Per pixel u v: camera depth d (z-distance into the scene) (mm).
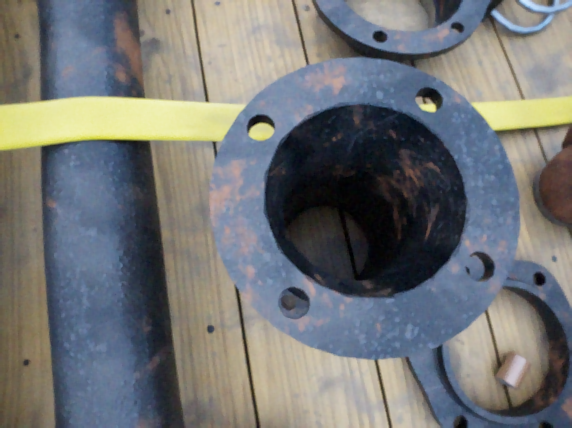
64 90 396
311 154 329
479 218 272
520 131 626
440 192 302
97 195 374
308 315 254
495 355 543
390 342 251
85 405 325
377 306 256
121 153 400
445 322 255
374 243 502
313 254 570
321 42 656
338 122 307
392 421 520
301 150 309
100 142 389
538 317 556
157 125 418
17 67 632
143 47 647
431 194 309
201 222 578
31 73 630
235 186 273
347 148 345
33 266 555
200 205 584
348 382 530
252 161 278
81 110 388
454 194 290
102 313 347
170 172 595
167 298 413
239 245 263
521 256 577
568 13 685
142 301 370
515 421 483
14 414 509
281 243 278
